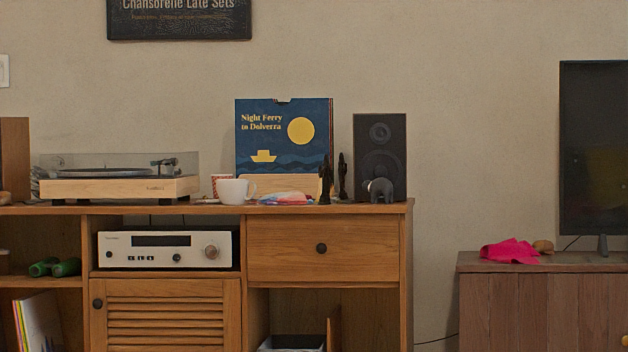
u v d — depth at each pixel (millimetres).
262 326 4300
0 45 4529
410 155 4440
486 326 3969
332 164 4343
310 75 4448
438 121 4424
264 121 4299
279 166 4306
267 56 4456
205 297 4038
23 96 4535
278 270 4006
